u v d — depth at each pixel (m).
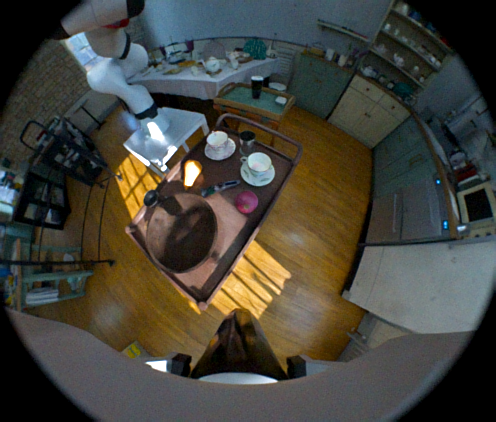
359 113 1.169
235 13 0.805
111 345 0.611
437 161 0.357
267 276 0.975
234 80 0.818
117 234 1.071
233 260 0.356
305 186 1.238
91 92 1.310
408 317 0.253
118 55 0.129
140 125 0.435
